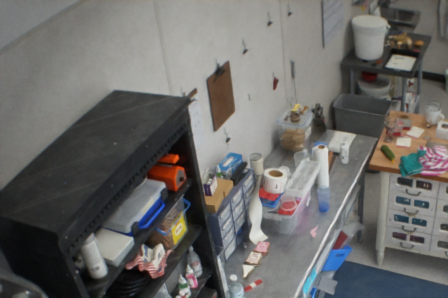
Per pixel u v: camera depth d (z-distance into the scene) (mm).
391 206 3637
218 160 2964
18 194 1525
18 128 1578
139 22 2002
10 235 1512
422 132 3668
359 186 3859
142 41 2060
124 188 1663
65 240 1454
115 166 1589
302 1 3468
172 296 2357
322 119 3727
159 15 2106
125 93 1926
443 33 5628
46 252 1487
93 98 1889
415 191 3487
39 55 1567
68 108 1777
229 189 2794
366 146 3590
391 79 5236
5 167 1568
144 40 2070
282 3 3189
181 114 1865
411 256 4129
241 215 2929
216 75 2674
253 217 2900
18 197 1515
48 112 1689
